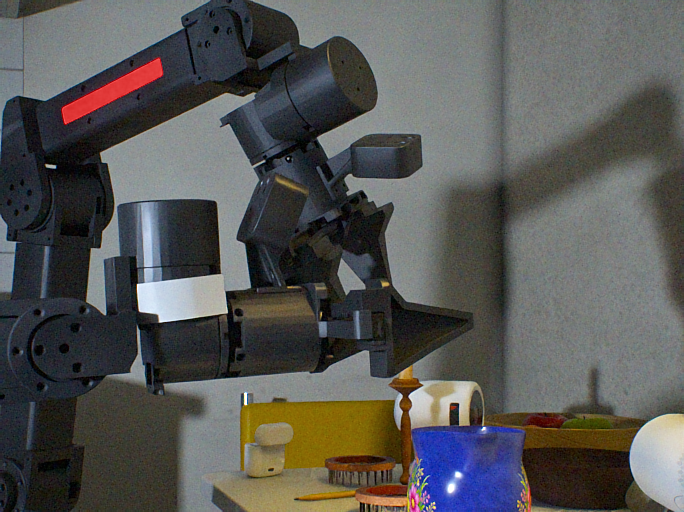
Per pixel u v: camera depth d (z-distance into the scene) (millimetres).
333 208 868
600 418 1483
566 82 1936
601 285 1816
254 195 745
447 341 715
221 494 1358
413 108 2114
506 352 2133
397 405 1382
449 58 2141
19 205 992
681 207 1618
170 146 1967
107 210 1040
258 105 856
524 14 2090
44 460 1004
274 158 881
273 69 891
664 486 901
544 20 2017
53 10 1915
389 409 1897
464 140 2144
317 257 826
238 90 933
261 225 707
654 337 1675
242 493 1342
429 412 1350
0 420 1019
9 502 993
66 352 664
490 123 2163
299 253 830
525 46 2083
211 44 878
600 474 1219
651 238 1686
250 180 2009
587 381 1853
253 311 702
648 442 937
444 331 719
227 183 1996
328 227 874
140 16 1960
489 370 2142
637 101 1729
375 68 2093
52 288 999
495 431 966
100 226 1031
